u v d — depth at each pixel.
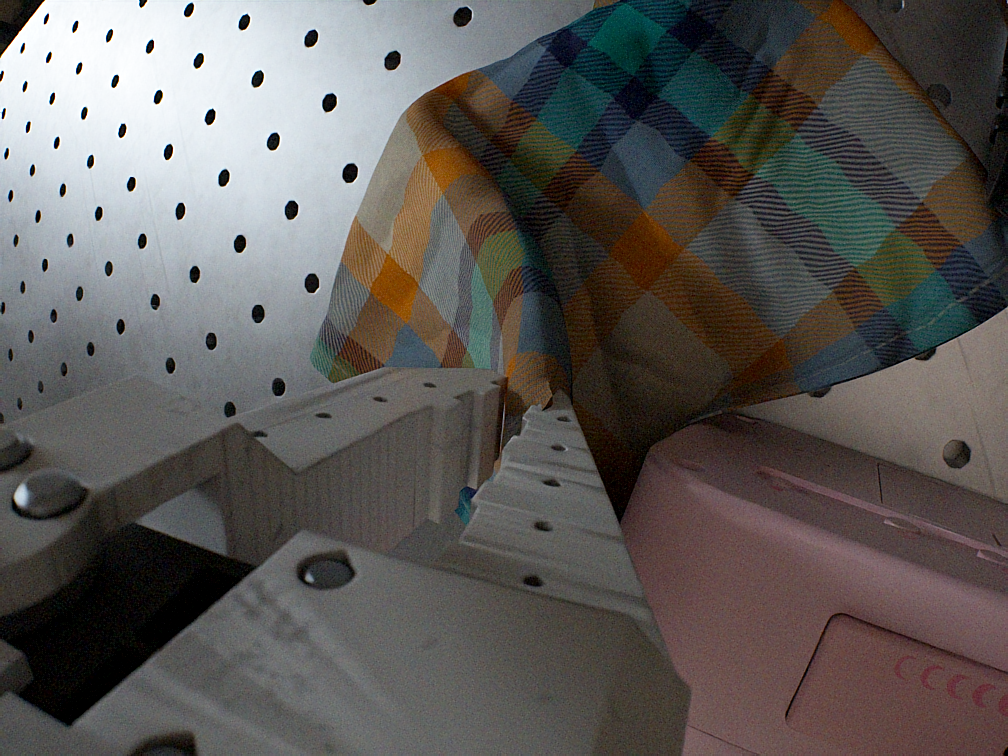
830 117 0.149
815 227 0.155
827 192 0.152
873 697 0.085
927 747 0.081
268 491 0.073
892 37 0.145
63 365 0.295
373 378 0.108
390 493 0.097
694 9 0.153
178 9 0.250
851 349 0.138
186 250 0.249
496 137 0.188
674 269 0.170
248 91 0.233
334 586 0.053
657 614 0.101
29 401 0.309
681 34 0.157
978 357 0.142
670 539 0.100
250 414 0.089
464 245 0.158
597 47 0.166
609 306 0.177
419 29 0.201
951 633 0.082
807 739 0.091
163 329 0.257
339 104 0.215
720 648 0.096
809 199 0.155
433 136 0.173
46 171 0.296
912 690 0.082
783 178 0.157
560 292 0.183
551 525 0.075
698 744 0.099
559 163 0.180
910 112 0.137
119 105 0.268
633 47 0.162
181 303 0.252
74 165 0.284
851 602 0.088
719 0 0.150
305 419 0.091
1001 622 0.079
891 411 0.152
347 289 0.203
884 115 0.141
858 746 0.086
